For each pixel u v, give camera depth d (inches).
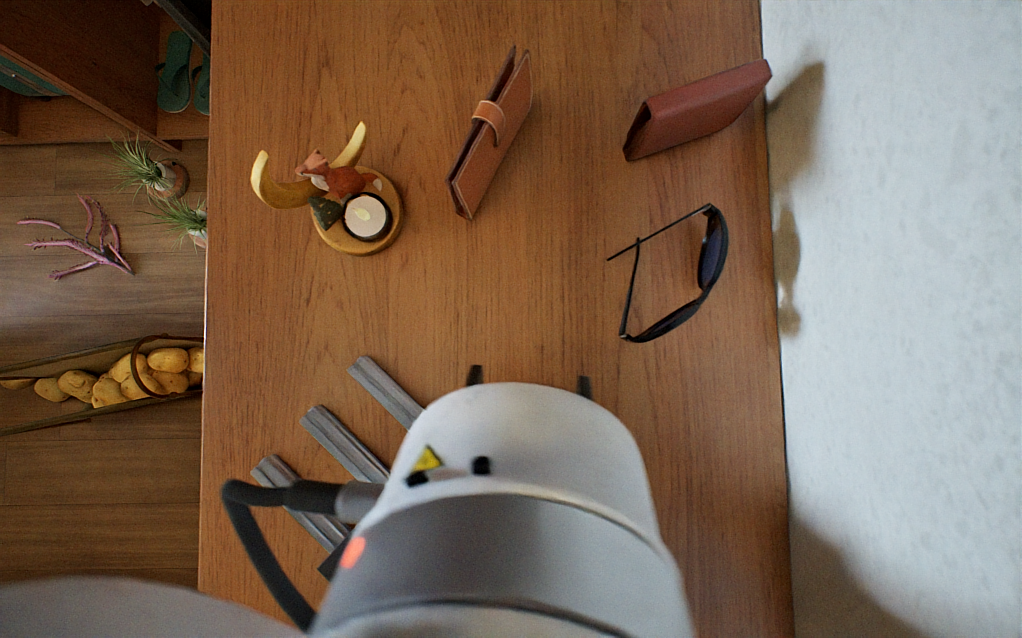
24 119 51.28
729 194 17.33
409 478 4.05
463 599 2.60
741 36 17.73
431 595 2.65
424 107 17.77
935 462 10.74
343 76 17.91
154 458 52.40
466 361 17.10
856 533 13.33
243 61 18.02
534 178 17.50
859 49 12.82
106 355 44.39
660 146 16.48
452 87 17.80
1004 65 9.05
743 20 17.77
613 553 3.04
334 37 18.02
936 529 10.76
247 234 17.56
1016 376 8.96
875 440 12.55
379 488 4.77
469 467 4.12
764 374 16.87
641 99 17.63
